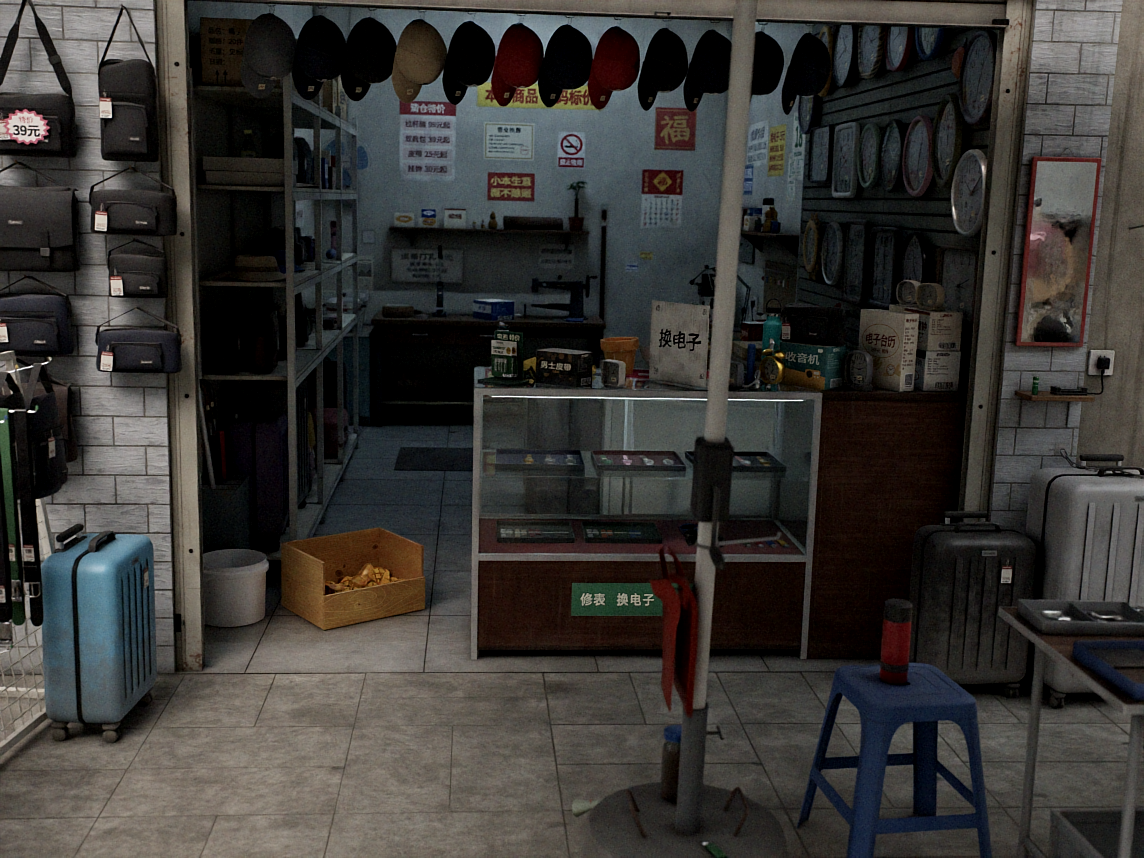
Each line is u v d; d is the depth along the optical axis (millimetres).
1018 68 4143
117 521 4170
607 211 9261
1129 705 2318
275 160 5067
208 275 5470
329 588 4844
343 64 4181
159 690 4130
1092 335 4297
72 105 3872
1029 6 4114
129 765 3595
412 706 4047
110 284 3957
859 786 3014
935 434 4443
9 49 3834
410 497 6845
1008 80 4147
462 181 9149
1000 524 4392
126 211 3897
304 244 6506
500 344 4416
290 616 4877
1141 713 2322
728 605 4504
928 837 3296
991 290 4266
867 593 4529
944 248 4652
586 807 3286
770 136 7870
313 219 9035
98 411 4103
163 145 3997
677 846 2801
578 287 9028
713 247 9362
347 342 8777
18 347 3934
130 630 3765
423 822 3303
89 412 4102
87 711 3692
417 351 9341
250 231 6487
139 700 3995
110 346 3967
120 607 3686
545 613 4461
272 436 5281
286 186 5036
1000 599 4143
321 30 4130
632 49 4224
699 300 8765
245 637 4636
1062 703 4158
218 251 5679
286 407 5681
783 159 7532
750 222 7827
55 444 3790
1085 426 4351
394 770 3595
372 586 4832
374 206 9136
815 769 3256
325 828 3260
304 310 6259
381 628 4766
